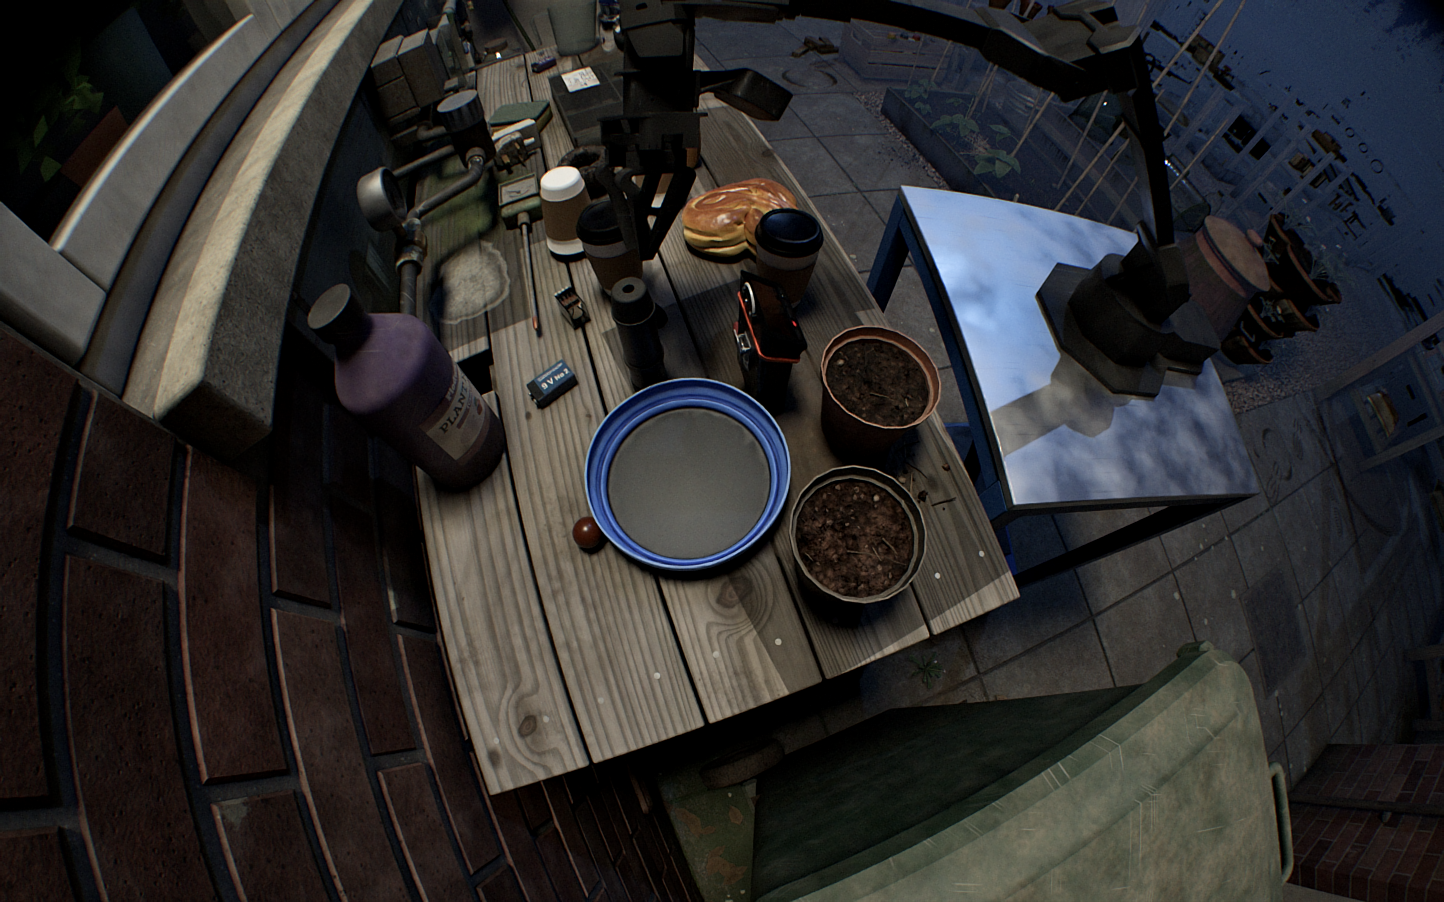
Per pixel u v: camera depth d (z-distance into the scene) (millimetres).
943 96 1712
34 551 59
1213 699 334
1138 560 1424
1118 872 287
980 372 487
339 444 336
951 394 1473
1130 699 368
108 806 76
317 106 219
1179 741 323
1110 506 507
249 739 175
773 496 450
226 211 165
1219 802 301
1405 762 878
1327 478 1656
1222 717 325
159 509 139
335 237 310
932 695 1292
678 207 297
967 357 497
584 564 440
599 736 414
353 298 229
